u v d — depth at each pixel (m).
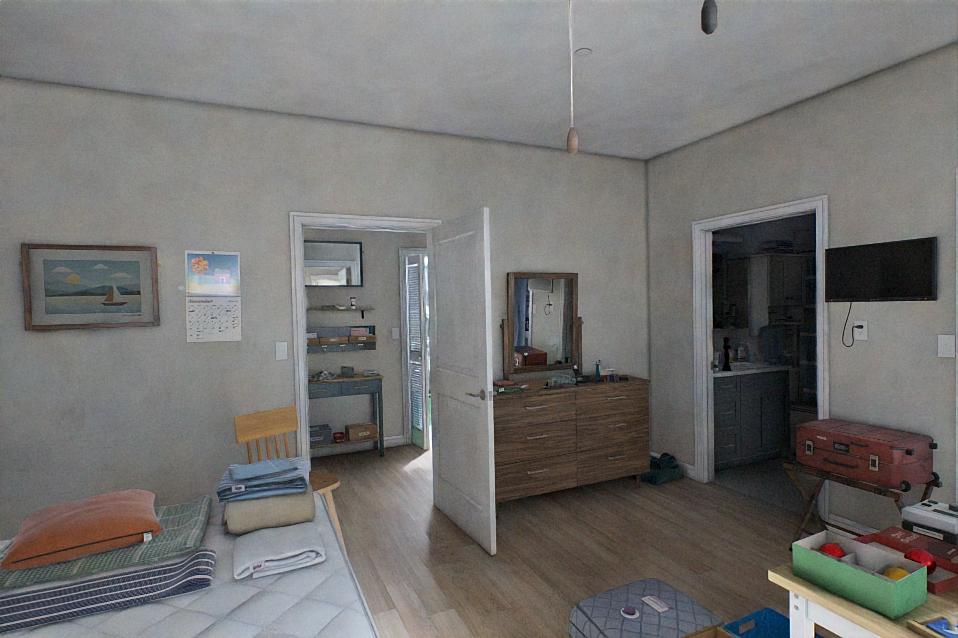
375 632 1.347
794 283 5.129
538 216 4.106
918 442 2.536
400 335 5.400
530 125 3.614
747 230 5.126
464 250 3.152
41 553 1.608
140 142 2.975
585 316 4.312
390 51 2.533
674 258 4.300
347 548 3.105
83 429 2.881
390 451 5.201
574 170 4.245
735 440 4.335
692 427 4.180
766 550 2.963
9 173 2.731
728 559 2.869
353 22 2.270
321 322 5.061
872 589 1.163
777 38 2.491
